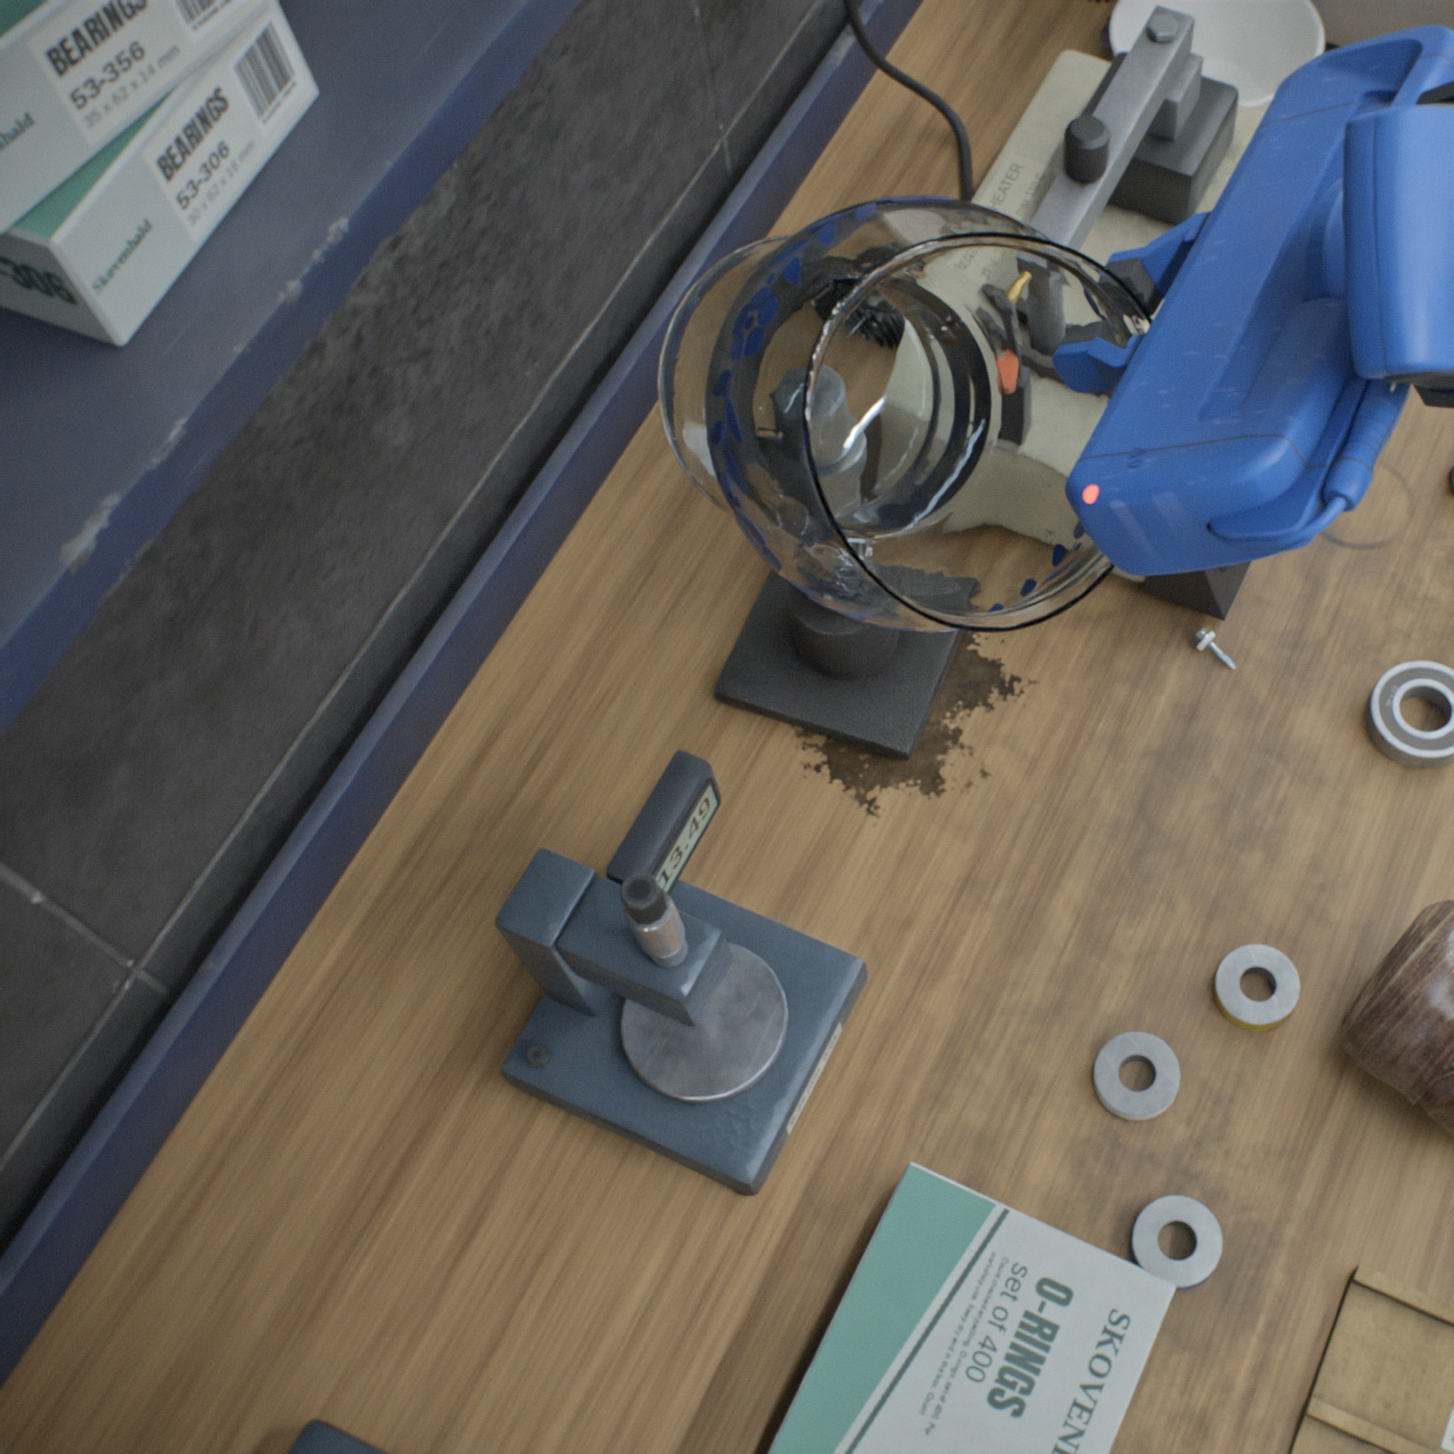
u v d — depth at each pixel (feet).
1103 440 1.695
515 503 3.373
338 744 3.104
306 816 3.006
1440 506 3.510
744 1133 2.840
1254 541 1.572
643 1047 2.876
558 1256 2.840
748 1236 2.857
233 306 1.542
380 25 1.699
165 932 2.830
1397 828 3.193
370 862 3.146
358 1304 2.803
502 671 3.324
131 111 1.450
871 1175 2.903
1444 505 3.511
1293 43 3.894
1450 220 1.406
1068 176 3.023
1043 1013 3.031
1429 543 3.470
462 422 3.093
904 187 3.878
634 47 3.164
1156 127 3.289
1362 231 1.405
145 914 2.763
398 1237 2.851
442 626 3.177
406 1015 3.019
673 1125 2.845
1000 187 3.443
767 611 3.334
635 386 3.486
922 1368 2.626
